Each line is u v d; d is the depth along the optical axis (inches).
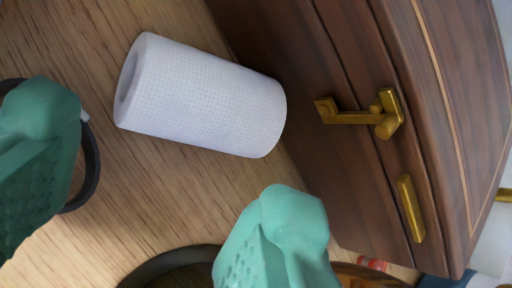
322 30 5.58
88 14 5.90
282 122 6.66
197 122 5.78
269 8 6.05
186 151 7.38
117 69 6.37
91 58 6.03
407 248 7.72
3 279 4.95
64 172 2.66
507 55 11.73
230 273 2.91
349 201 8.24
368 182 7.26
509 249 17.28
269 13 6.13
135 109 5.16
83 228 6.05
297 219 2.70
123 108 5.42
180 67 5.39
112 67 6.31
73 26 5.74
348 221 8.87
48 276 5.56
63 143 2.51
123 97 5.93
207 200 7.73
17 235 2.13
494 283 11.71
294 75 6.79
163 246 7.11
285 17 5.93
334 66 5.90
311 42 5.91
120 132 6.49
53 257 5.65
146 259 6.87
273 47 6.68
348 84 5.98
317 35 5.70
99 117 6.22
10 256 2.03
